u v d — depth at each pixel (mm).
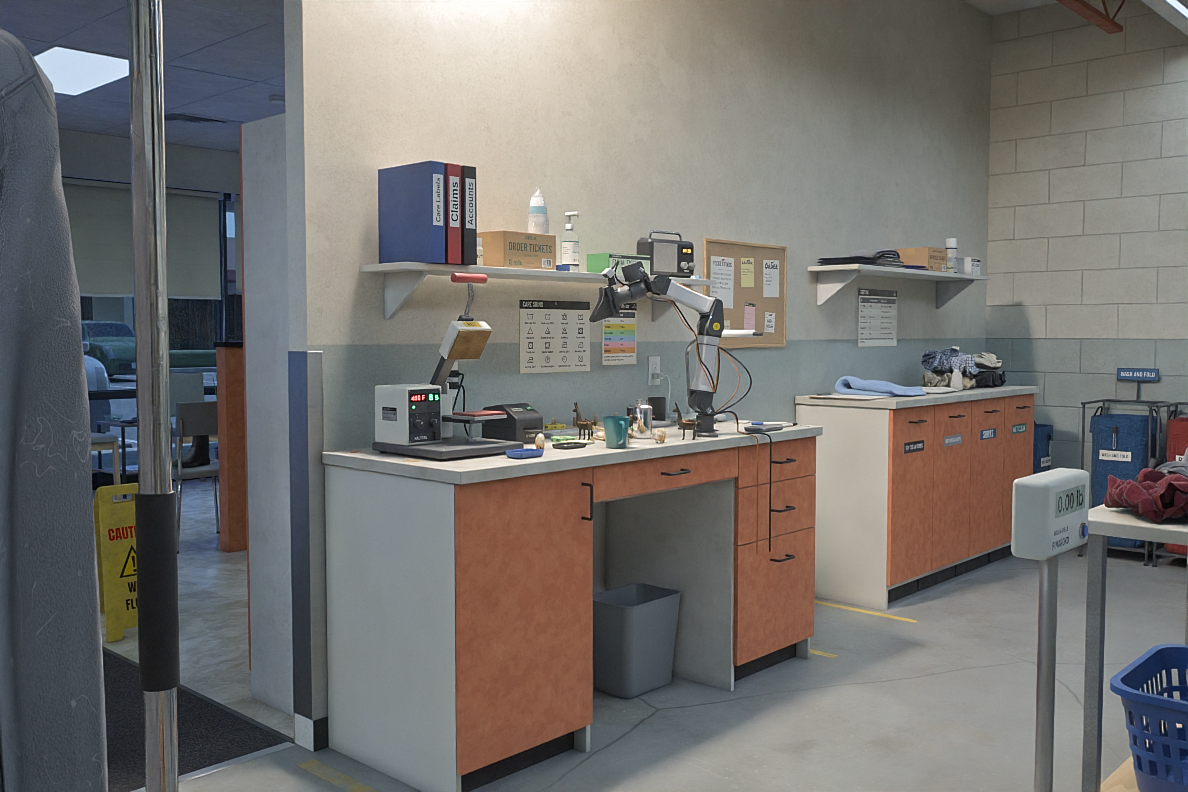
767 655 3960
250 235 3530
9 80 617
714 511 3725
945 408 5114
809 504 4007
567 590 3055
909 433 4848
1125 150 6056
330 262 3158
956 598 4999
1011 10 6416
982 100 6489
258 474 3556
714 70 4501
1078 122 6224
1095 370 6215
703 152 4466
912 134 5836
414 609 2891
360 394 3253
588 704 3139
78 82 6555
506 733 2899
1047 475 1904
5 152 618
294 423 3169
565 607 3052
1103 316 6173
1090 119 6178
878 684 3781
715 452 3556
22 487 611
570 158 3885
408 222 3156
